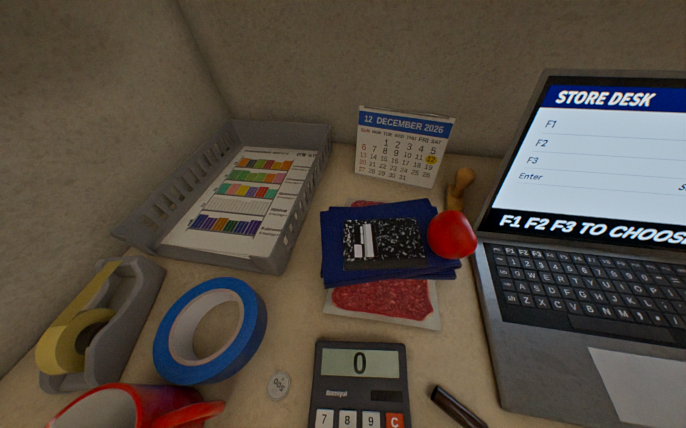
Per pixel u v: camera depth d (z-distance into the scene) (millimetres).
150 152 385
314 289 315
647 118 224
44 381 226
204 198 431
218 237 370
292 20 378
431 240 274
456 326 279
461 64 376
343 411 219
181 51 412
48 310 291
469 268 328
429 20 341
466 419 211
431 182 424
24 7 240
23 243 263
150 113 376
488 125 445
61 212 290
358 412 220
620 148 243
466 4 320
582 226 305
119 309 284
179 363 232
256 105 520
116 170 341
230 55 444
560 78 217
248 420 229
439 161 396
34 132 259
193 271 339
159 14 367
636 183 262
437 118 359
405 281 299
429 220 336
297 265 340
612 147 244
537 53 345
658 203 271
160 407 182
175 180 395
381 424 214
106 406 192
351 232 317
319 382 236
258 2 368
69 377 239
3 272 252
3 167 242
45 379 226
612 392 223
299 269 336
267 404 237
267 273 324
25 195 259
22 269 265
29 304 275
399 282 299
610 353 244
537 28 324
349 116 492
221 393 244
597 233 308
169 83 399
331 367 240
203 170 455
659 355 242
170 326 255
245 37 413
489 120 437
